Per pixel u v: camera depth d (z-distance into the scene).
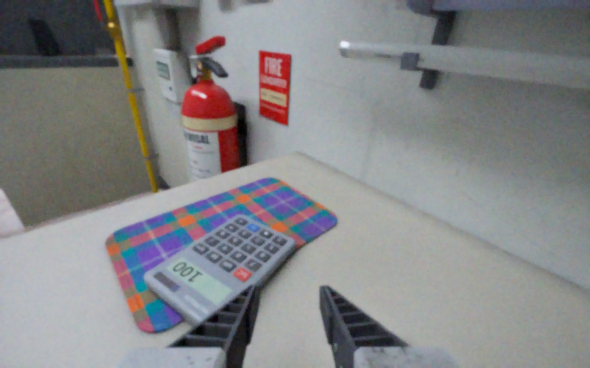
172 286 0.249
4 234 1.399
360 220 0.399
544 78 0.238
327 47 0.485
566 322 0.269
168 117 1.321
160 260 0.301
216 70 0.599
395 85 0.411
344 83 0.481
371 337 0.082
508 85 0.311
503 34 0.301
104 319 0.241
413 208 0.438
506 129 0.324
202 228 0.354
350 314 0.100
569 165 0.292
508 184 0.340
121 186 1.714
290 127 0.633
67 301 0.254
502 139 0.330
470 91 0.340
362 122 0.477
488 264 0.335
